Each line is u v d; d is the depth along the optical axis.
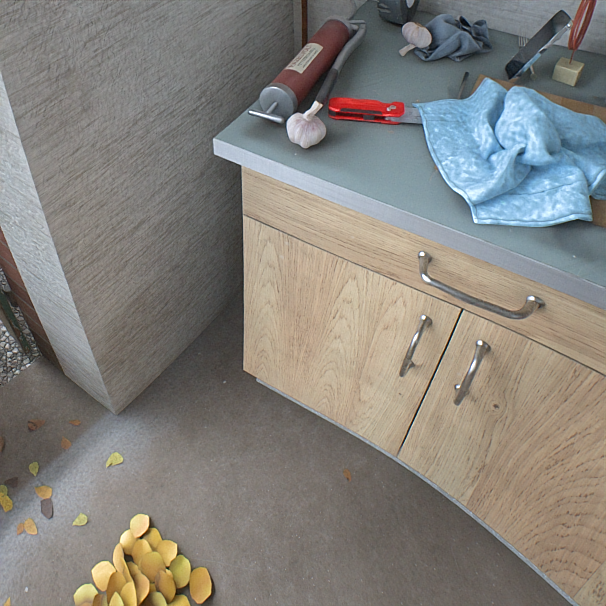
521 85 0.801
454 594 0.865
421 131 0.754
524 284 0.575
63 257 0.958
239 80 1.232
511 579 0.878
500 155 0.634
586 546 0.700
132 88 0.976
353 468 1.034
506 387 0.659
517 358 0.626
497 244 0.548
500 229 0.565
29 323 1.355
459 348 0.692
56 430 1.236
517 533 0.781
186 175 1.174
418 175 0.677
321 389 0.994
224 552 0.939
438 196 0.636
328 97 0.827
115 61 0.928
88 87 0.898
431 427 0.808
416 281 0.705
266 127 0.828
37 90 0.823
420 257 0.675
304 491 1.012
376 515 0.952
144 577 0.892
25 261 1.098
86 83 0.892
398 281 0.734
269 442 1.129
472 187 0.602
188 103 1.111
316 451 1.085
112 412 1.270
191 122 1.136
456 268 0.644
